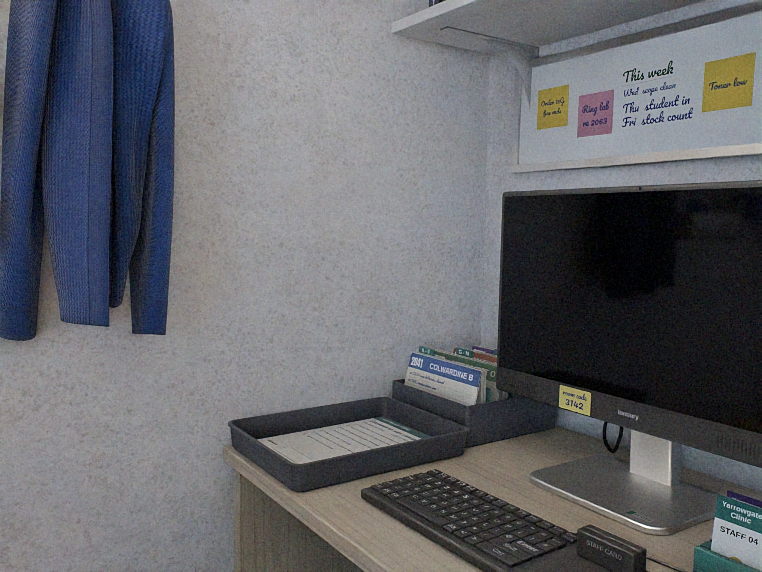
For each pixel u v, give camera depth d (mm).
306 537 1244
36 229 925
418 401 1276
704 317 877
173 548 1153
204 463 1171
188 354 1138
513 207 1148
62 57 885
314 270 1261
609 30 1210
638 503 925
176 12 1081
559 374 1078
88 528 1072
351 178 1289
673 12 1109
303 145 1226
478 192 1473
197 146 1118
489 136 1469
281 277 1224
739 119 1017
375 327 1349
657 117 1127
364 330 1335
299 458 1075
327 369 1295
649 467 1015
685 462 1119
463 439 1128
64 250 898
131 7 905
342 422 1283
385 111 1320
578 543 764
